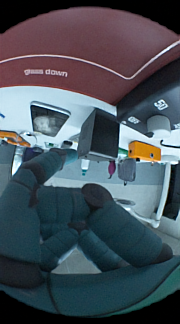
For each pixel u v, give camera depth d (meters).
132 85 0.060
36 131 0.215
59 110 0.122
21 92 0.077
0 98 0.074
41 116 0.136
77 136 0.238
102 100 0.093
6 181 1.796
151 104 0.053
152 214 2.366
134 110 0.069
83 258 1.091
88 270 0.782
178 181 2.986
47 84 0.069
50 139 0.313
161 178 2.603
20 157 5.632
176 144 0.153
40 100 0.102
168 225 1.613
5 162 1.699
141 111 0.066
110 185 1.869
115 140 0.122
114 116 0.125
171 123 0.064
